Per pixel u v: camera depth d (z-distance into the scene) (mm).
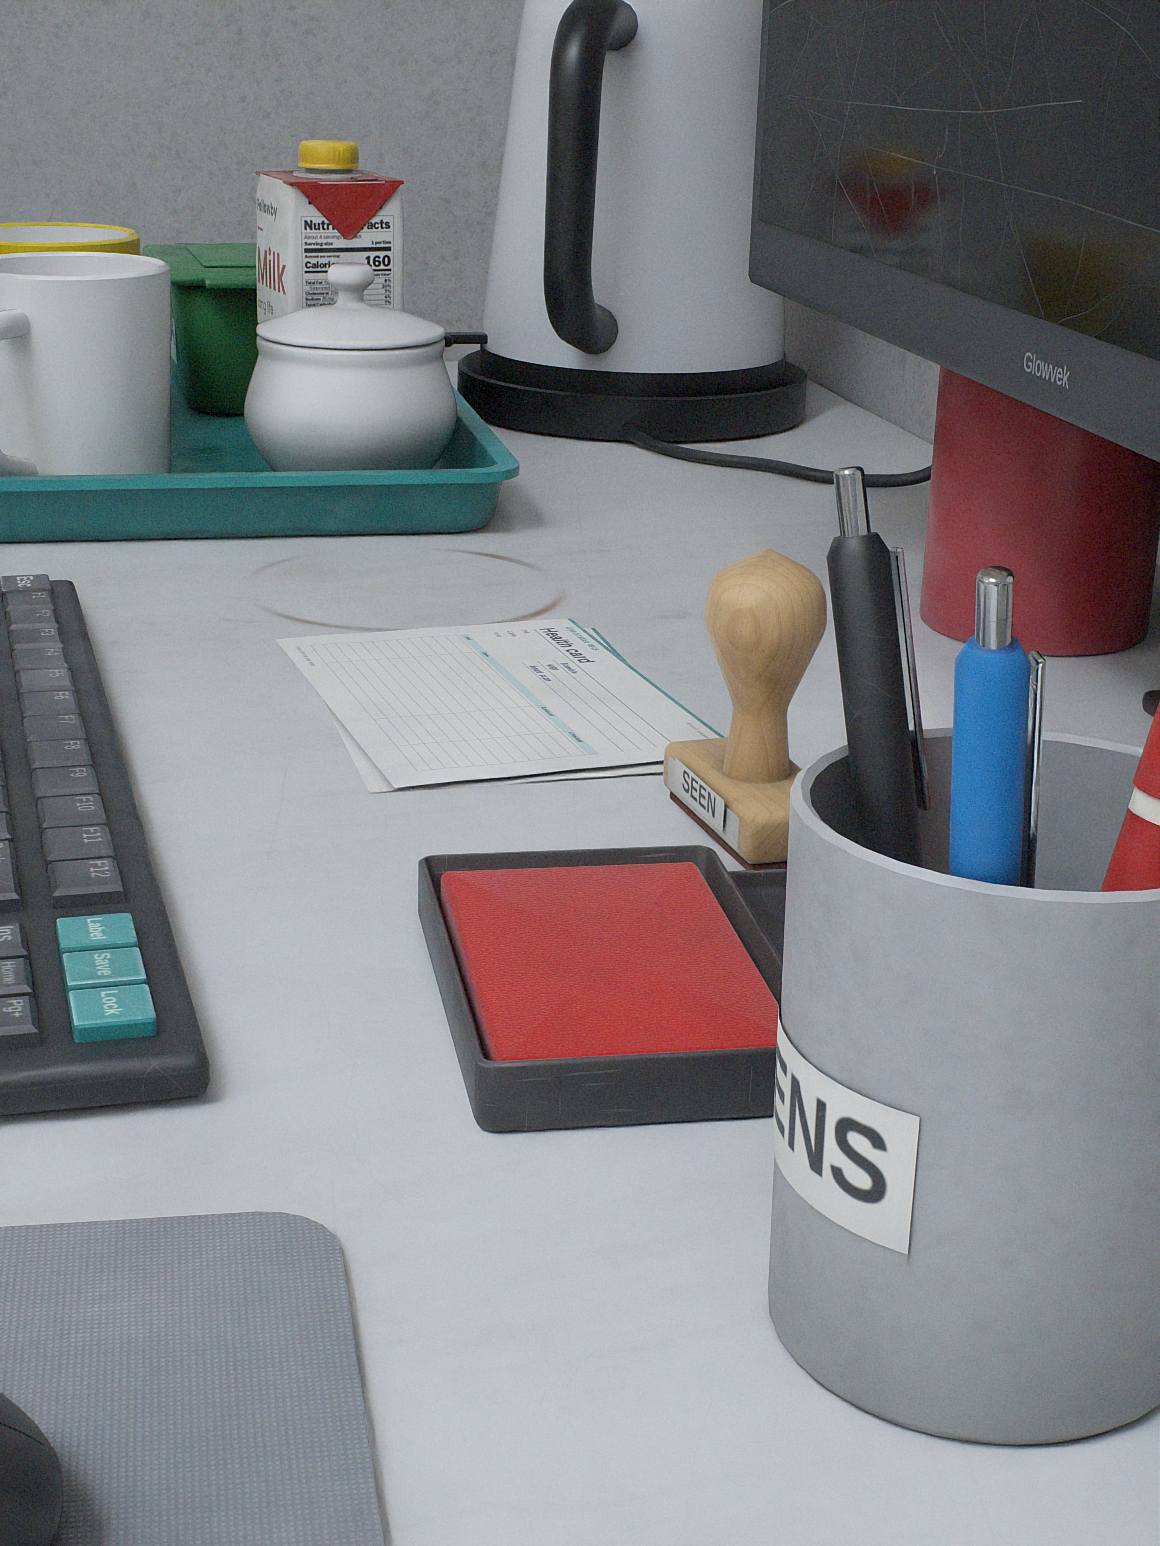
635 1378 366
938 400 776
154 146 1217
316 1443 341
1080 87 586
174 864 567
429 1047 476
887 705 364
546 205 1013
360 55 1228
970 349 664
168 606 790
